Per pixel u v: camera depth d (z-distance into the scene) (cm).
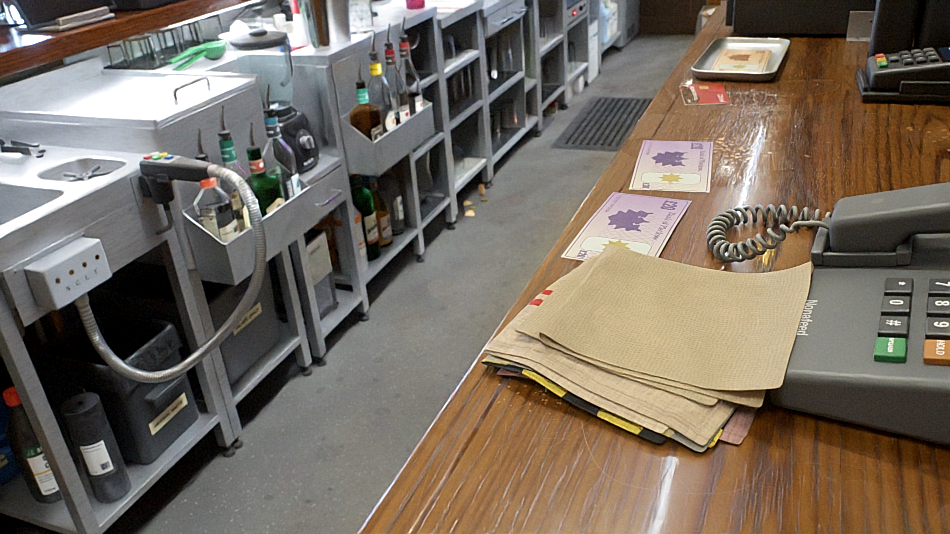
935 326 42.6
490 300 258.1
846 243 51.7
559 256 63.0
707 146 82.3
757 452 41.5
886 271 49.9
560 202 324.4
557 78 433.0
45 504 168.1
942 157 75.2
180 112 166.2
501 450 43.2
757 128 86.4
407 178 270.6
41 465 163.4
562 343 47.5
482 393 47.8
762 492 39.0
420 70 284.4
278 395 220.3
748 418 43.6
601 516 38.4
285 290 214.2
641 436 42.8
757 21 122.7
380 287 271.5
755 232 64.2
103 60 224.8
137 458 176.0
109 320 185.4
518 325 50.8
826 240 53.7
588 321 50.0
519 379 48.8
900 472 39.5
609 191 73.9
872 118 86.5
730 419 43.6
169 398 179.8
